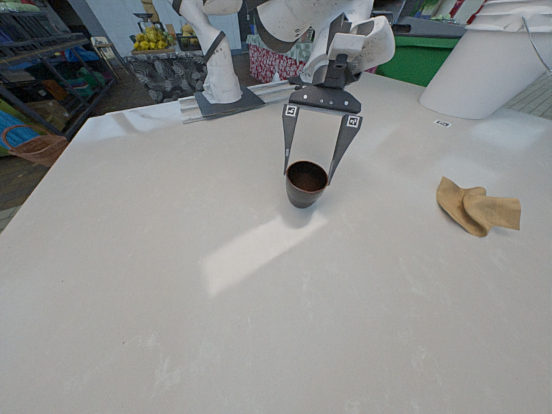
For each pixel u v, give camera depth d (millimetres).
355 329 191
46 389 160
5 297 213
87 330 191
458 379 165
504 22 438
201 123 570
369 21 182
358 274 233
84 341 184
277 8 226
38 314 201
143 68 1556
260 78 3561
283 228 284
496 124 566
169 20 4906
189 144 474
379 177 376
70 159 423
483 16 485
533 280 228
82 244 264
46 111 1821
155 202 324
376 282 226
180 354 177
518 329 192
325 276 231
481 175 381
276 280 227
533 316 200
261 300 211
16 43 1648
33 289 220
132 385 162
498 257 249
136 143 478
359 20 214
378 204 321
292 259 247
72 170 393
